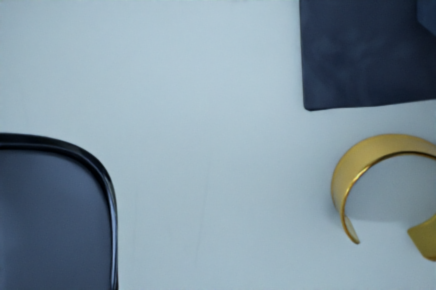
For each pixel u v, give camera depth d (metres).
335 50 0.436
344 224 0.450
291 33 0.438
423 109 0.465
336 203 0.462
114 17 0.423
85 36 0.424
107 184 0.229
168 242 0.473
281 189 0.470
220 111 0.449
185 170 0.458
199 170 0.459
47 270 0.225
